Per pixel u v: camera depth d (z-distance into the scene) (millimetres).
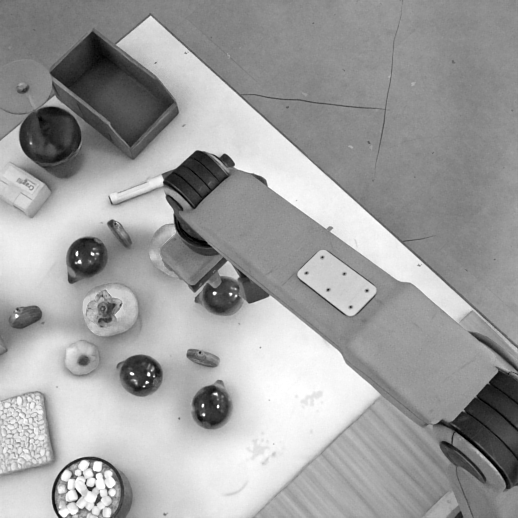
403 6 2299
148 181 1324
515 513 718
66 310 1284
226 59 2270
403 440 1200
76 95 1308
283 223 753
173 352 1260
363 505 1176
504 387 647
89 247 1251
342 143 2186
